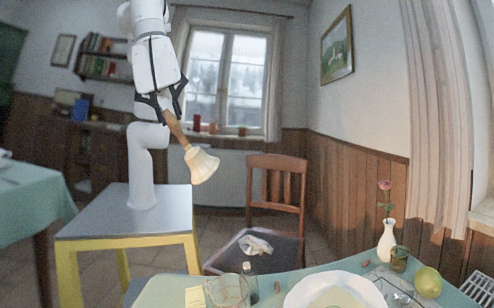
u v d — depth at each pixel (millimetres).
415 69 520
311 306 195
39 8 830
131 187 355
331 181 1238
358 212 838
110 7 1384
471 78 418
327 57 1516
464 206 280
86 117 907
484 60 485
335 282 257
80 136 848
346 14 1205
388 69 781
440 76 428
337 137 1234
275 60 2040
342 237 953
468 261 265
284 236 748
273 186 906
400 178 608
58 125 671
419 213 403
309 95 2062
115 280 333
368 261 321
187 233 347
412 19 541
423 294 183
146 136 437
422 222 457
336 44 1347
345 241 908
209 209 1350
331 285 251
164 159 1389
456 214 285
